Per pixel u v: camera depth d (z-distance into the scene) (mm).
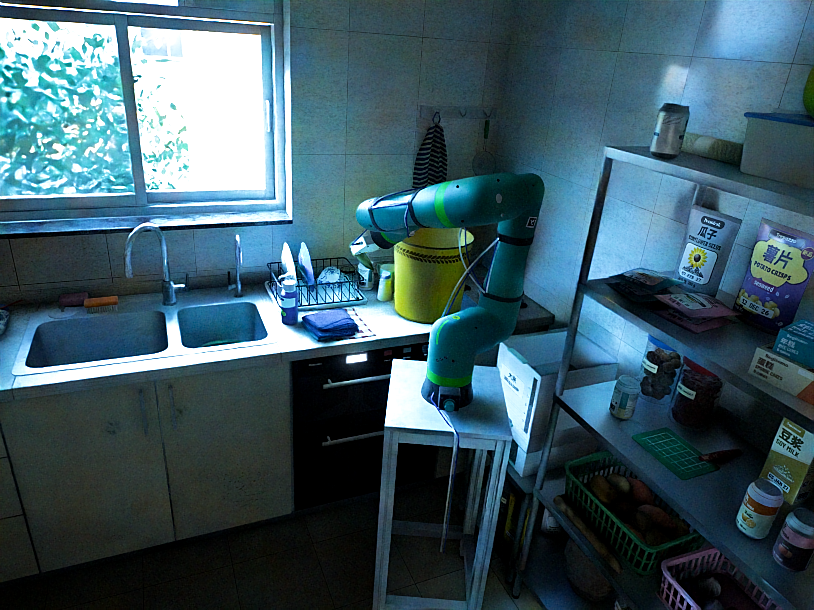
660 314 1362
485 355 2272
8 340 1826
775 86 1406
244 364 1847
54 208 2102
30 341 1825
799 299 1291
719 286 1609
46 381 1637
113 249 2117
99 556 1954
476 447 1577
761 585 1146
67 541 1883
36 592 1941
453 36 2290
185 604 1943
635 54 1796
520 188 1465
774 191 1046
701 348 1250
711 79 1564
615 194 1937
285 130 2278
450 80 2360
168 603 1942
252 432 1993
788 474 1341
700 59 1588
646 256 1841
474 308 1686
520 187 1466
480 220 1426
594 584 1822
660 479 1394
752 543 1225
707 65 1571
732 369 1172
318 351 1936
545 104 2226
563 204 2190
